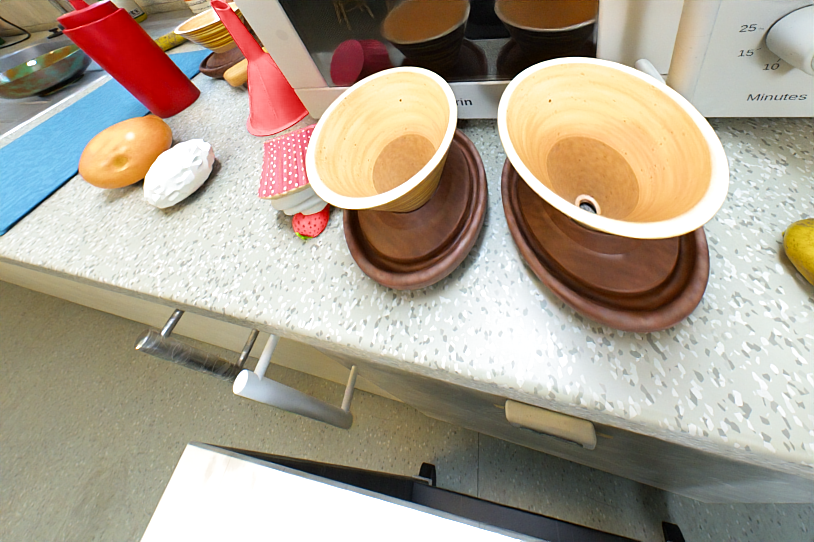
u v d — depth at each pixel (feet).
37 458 2.297
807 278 0.425
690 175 0.381
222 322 1.332
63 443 2.336
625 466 1.284
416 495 1.463
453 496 1.438
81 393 2.579
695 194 0.346
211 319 1.351
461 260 0.524
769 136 0.633
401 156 0.691
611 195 0.546
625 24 0.568
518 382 0.424
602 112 0.554
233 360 2.535
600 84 0.549
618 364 0.416
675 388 0.388
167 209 0.836
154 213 0.834
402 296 0.540
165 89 1.218
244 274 0.636
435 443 1.936
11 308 3.388
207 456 0.681
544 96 0.576
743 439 0.348
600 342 0.438
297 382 2.329
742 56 0.558
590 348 0.435
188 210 0.816
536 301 0.492
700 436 0.359
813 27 0.460
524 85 0.558
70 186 1.018
